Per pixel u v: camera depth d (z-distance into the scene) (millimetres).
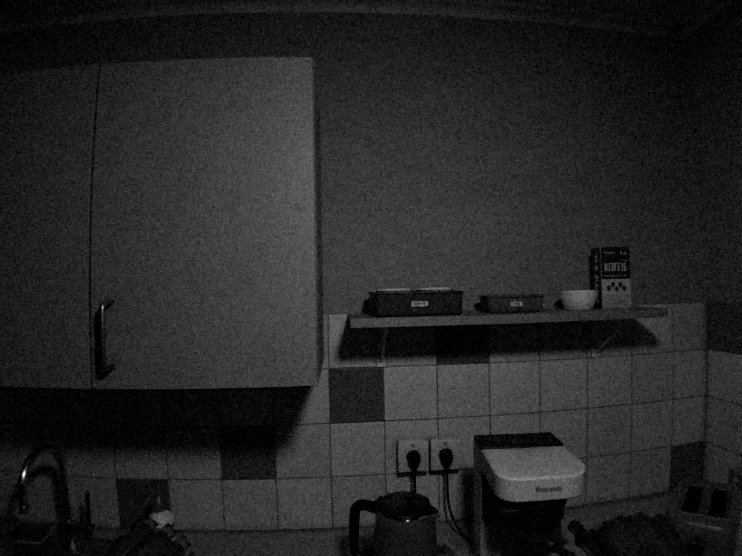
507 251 1239
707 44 1200
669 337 1259
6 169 810
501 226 1240
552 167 1259
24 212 810
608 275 1138
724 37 1128
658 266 1273
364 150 1220
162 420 1143
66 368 805
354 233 1209
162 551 688
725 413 1179
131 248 824
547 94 1268
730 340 1173
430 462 1170
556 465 815
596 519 1136
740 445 1111
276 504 1155
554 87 1271
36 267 808
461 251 1229
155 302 824
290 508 1157
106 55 1177
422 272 1218
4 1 1054
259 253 842
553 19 1274
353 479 1173
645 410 1244
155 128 837
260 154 850
